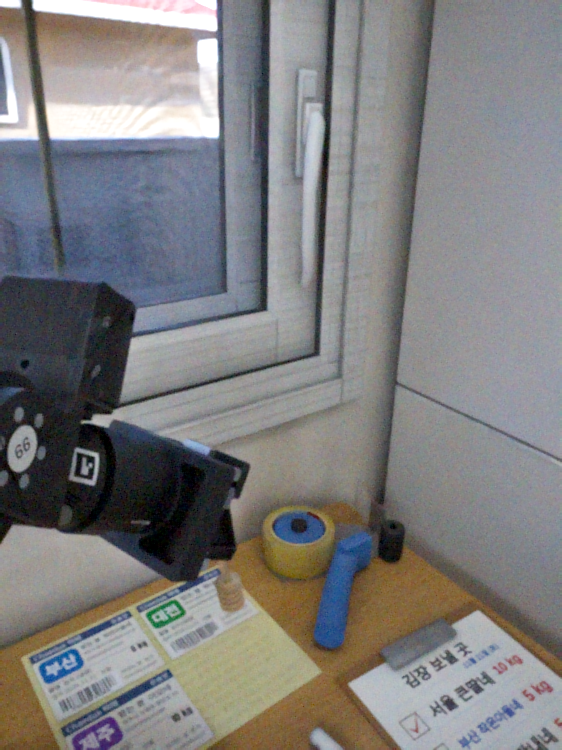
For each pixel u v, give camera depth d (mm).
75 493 302
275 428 887
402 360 941
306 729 626
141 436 390
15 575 715
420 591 809
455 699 658
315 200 754
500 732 623
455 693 664
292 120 751
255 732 622
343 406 959
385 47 763
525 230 726
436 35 766
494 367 806
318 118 732
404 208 893
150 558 359
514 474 818
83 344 293
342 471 1012
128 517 338
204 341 783
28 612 742
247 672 688
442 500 938
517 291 753
